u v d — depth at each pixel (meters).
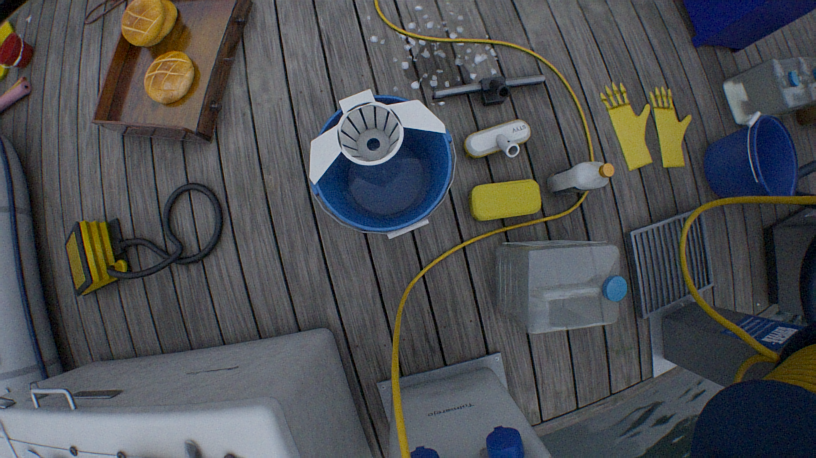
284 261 0.949
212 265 0.947
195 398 0.477
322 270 0.948
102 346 0.935
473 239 0.942
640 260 0.915
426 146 0.828
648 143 0.964
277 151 0.959
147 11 0.761
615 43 0.976
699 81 0.974
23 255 0.807
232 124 0.962
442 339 0.943
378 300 0.946
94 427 0.380
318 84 0.967
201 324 0.941
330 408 0.675
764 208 0.959
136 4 0.754
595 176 0.734
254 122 0.965
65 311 0.939
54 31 0.980
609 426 1.371
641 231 0.920
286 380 0.532
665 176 0.960
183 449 0.380
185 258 0.929
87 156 0.959
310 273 0.948
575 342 0.943
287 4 0.977
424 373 0.926
